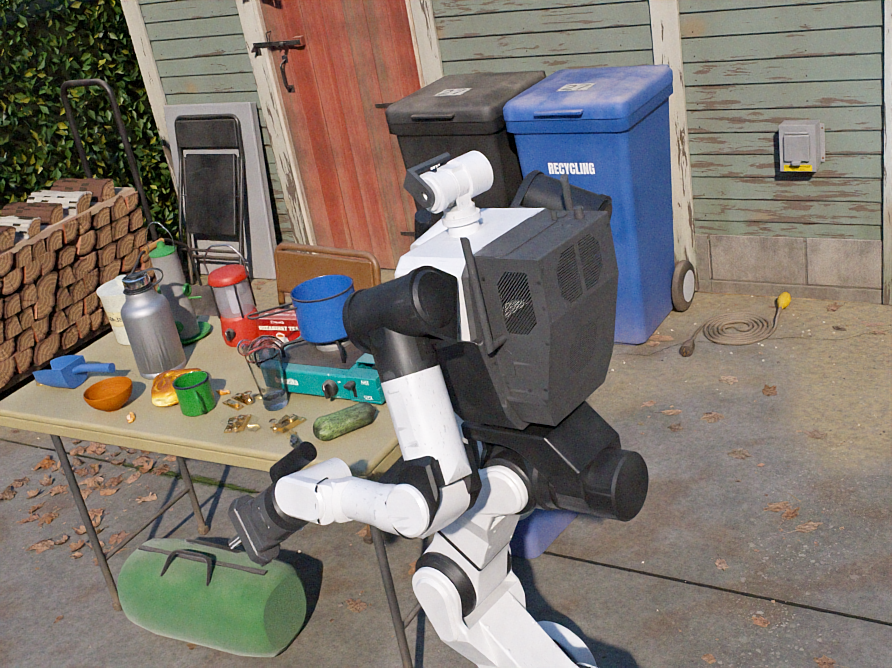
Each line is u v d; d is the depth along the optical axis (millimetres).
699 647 2624
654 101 3786
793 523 2987
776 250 4184
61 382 2800
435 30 4488
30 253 4517
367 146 4959
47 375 2807
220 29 5084
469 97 3931
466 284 1593
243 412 2537
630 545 3023
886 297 4027
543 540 3044
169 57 5324
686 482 3248
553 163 3829
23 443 4247
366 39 4696
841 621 2620
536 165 3869
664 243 4095
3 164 5067
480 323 1593
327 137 5052
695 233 4328
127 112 5604
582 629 2751
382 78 4746
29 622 3182
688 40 3995
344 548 3245
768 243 4188
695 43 3985
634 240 3846
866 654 2512
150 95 5477
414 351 1538
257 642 2753
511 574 2169
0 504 3843
